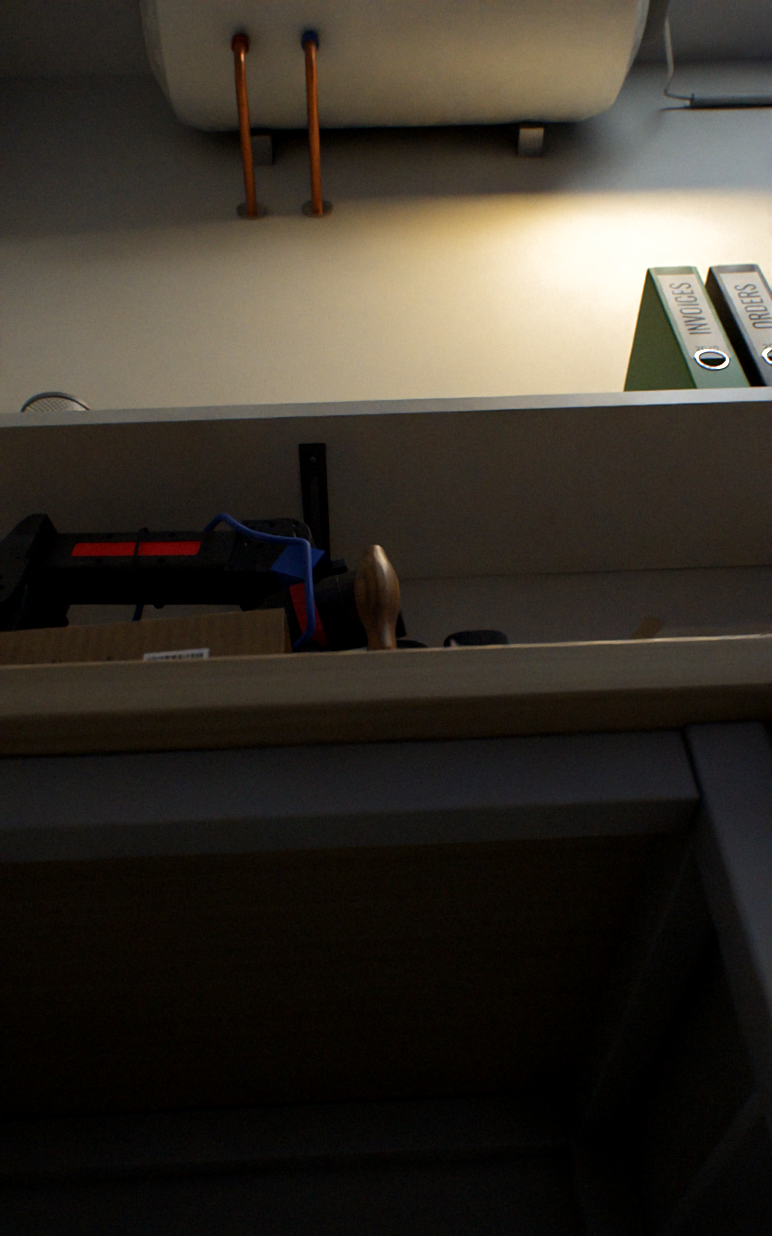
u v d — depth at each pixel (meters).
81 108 1.988
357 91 1.701
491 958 0.638
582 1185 0.751
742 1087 0.529
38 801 0.457
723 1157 0.586
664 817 0.467
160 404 1.412
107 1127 0.781
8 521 1.112
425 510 1.128
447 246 1.665
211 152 1.872
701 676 0.469
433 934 0.613
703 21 2.065
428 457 1.078
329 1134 0.777
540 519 1.145
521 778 0.463
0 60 2.055
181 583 0.967
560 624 1.159
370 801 0.456
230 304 1.564
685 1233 0.779
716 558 1.200
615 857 0.561
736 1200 0.688
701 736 0.472
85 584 0.993
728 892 0.430
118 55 2.059
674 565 1.205
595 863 0.565
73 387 1.437
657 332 1.199
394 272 1.618
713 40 2.091
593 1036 0.699
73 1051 0.707
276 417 1.035
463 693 0.463
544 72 1.684
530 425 1.055
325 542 1.148
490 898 0.586
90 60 2.063
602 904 0.597
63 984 0.636
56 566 0.989
